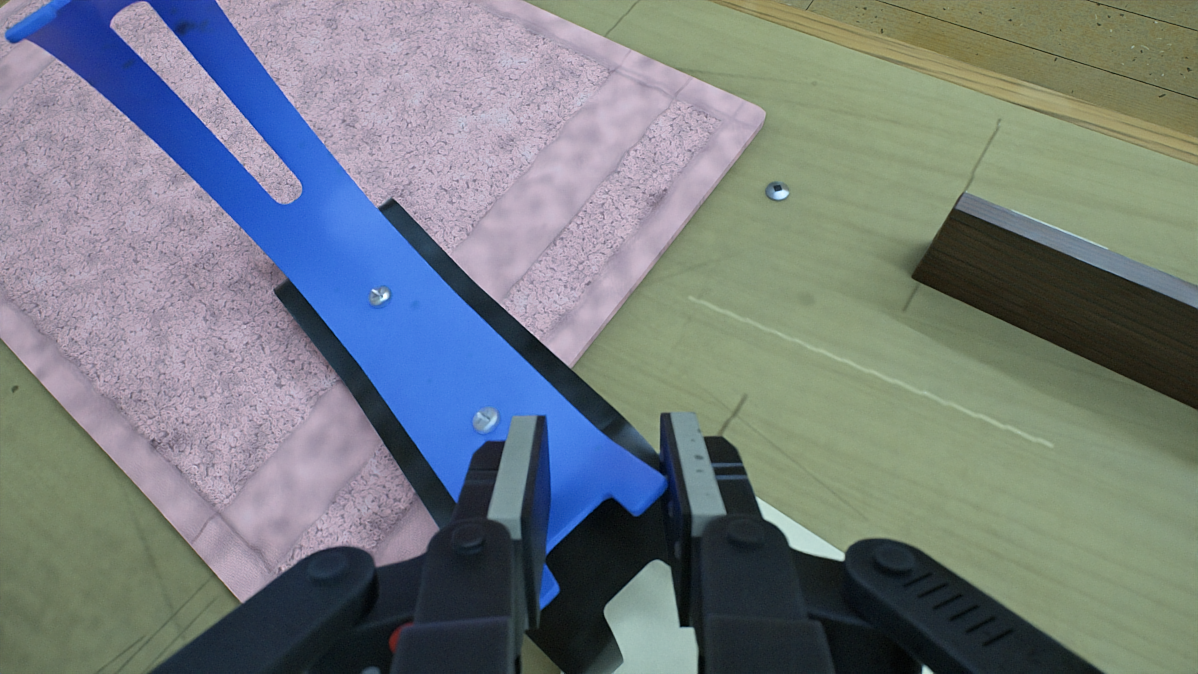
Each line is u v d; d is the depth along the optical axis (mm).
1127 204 211
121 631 203
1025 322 197
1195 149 215
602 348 217
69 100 296
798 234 223
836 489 190
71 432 233
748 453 197
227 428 221
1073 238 175
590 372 214
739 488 116
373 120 265
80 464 228
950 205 219
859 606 88
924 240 216
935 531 182
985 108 232
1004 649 76
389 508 202
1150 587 170
